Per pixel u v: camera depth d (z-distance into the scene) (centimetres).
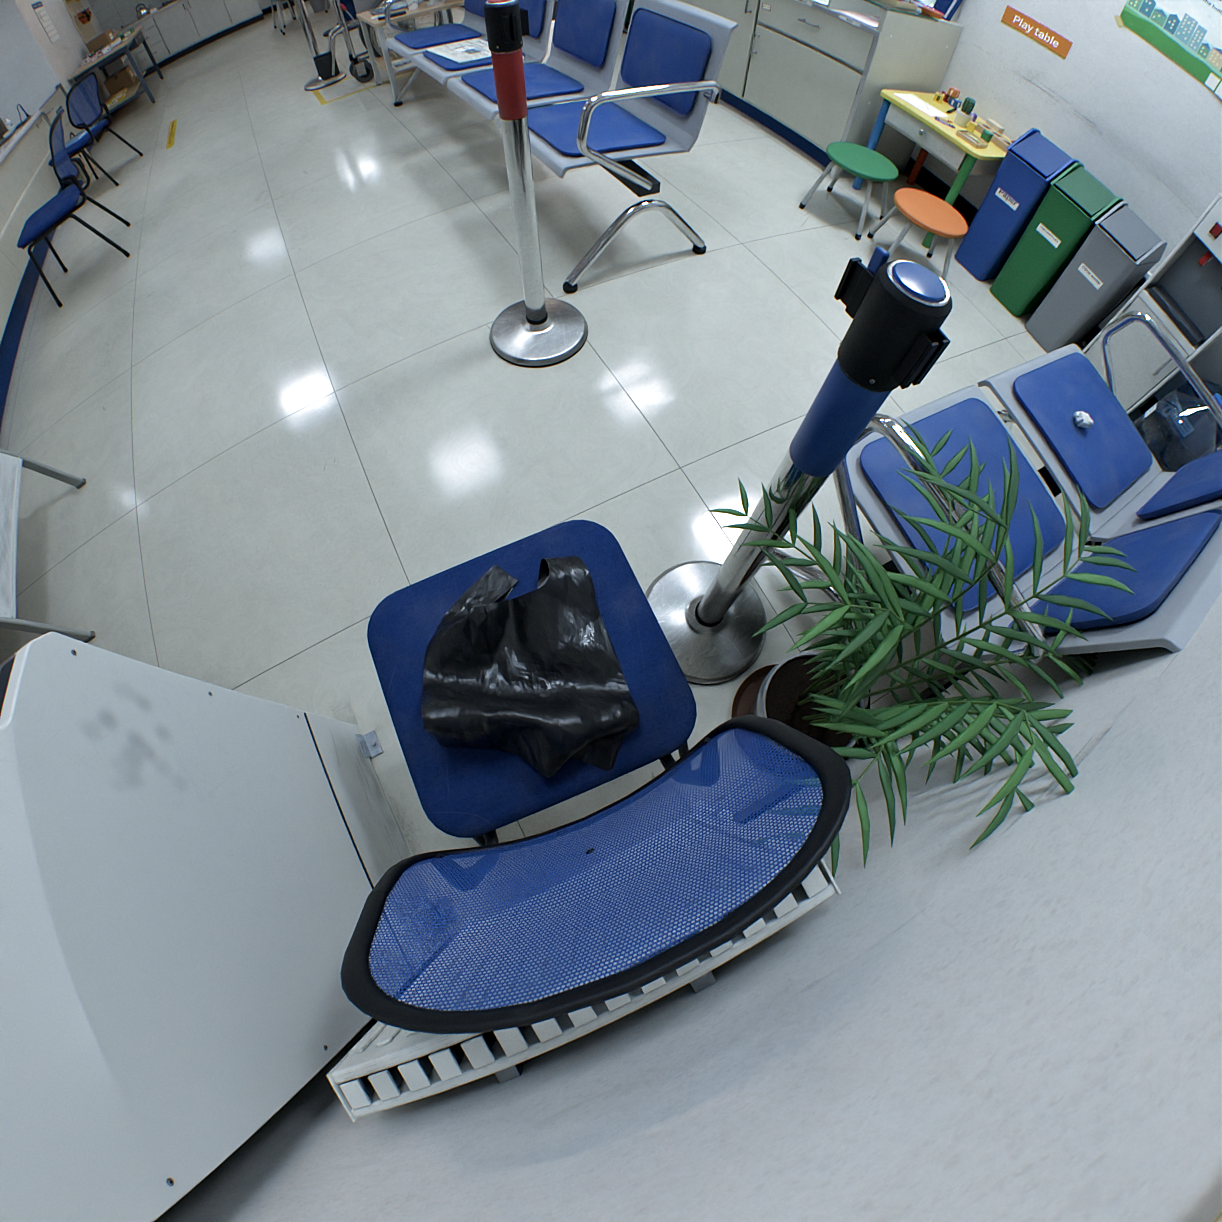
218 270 178.2
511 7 63.1
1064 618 61.6
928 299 33.6
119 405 158.0
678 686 77.6
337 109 225.6
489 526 136.2
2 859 26.0
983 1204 10.7
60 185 207.2
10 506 113.9
